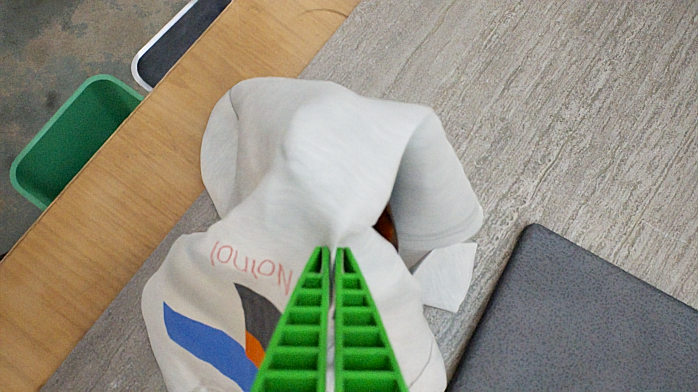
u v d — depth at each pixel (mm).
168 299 309
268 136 238
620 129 441
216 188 391
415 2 454
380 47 443
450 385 377
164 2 1320
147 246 401
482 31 452
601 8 464
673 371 382
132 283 392
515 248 403
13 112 1239
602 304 389
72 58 1275
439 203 253
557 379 376
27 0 1299
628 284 393
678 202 431
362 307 169
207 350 315
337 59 439
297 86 254
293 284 221
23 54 1270
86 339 382
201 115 425
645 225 425
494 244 414
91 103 877
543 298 387
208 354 316
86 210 404
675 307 392
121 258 398
